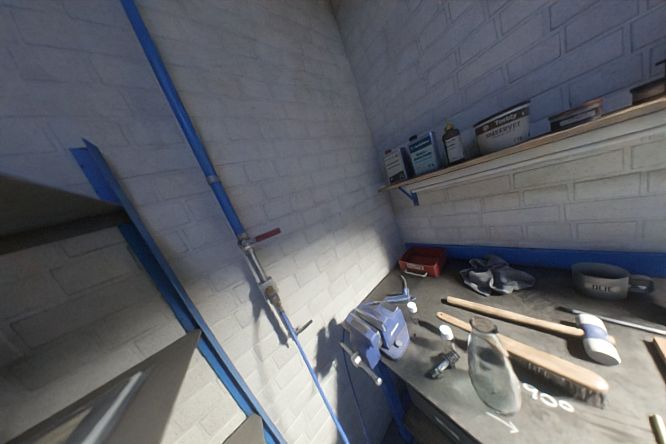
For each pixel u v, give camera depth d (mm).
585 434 239
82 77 313
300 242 599
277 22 597
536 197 529
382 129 855
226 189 465
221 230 448
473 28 487
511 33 440
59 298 283
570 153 382
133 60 362
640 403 243
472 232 719
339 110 773
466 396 333
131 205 336
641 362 282
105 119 332
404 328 524
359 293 778
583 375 265
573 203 474
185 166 408
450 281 666
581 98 398
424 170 687
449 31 529
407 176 752
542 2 386
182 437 368
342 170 758
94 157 290
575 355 327
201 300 412
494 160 490
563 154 390
